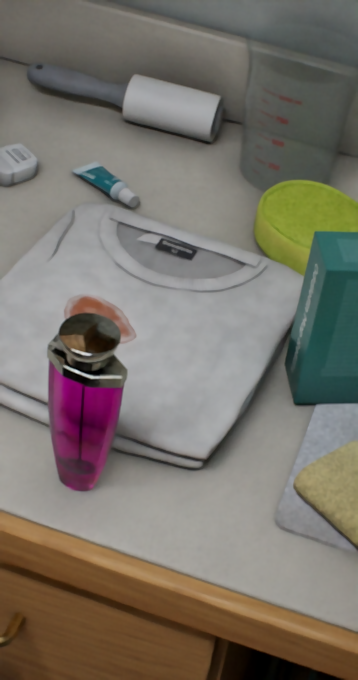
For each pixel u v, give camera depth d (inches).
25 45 57.88
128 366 43.08
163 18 55.20
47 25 56.85
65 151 53.88
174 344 44.04
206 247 47.97
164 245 47.88
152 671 41.70
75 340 36.14
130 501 40.32
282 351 46.24
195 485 41.11
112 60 56.91
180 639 40.09
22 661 43.91
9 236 49.30
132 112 54.92
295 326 43.95
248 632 38.16
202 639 39.72
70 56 57.48
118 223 48.81
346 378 43.54
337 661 37.67
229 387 42.83
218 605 37.85
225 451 42.34
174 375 42.93
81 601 40.54
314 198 50.70
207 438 41.07
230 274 47.07
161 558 38.80
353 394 44.12
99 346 36.09
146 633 40.48
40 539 38.80
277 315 45.88
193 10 54.94
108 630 41.05
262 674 78.13
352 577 39.06
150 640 40.65
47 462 41.11
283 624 37.52
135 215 49.20
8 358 42.60
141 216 49.52
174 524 39.84
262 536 39.87
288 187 51.08
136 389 42.25
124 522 39.67
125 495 40.48
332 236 41.45
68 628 41.72
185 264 47.27
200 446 40.81
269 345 44.73
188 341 44.23
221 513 40.37
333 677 78.51
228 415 41.95
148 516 39.95
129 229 48.61
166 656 40.92
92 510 39.88
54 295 45.32
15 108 55.88
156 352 43.69
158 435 40.95
